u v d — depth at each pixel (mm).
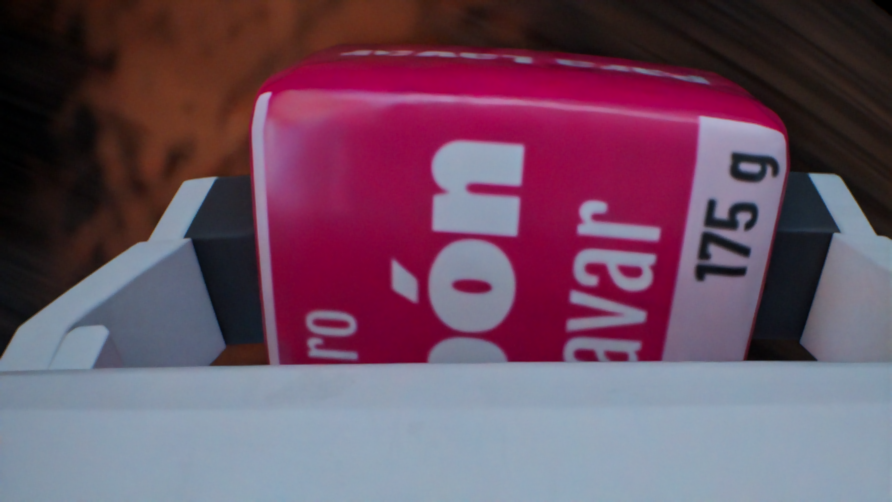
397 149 74
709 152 74
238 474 50
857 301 87
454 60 79
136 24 93
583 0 93
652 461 51
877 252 83
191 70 97
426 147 74
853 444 52
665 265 80
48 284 116
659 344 86
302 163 75
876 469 50
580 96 73
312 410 54
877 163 104
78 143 103
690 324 84
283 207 78
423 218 78
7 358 70
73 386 57
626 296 82
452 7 94
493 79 74
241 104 100
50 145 102
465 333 85
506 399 55
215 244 87
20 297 117
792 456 51
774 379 57
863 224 88
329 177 76
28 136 101
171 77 97
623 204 77
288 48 97
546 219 78
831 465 51
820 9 92
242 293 93
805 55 96
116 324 80
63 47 94
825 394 55
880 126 101
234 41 96
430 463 51
